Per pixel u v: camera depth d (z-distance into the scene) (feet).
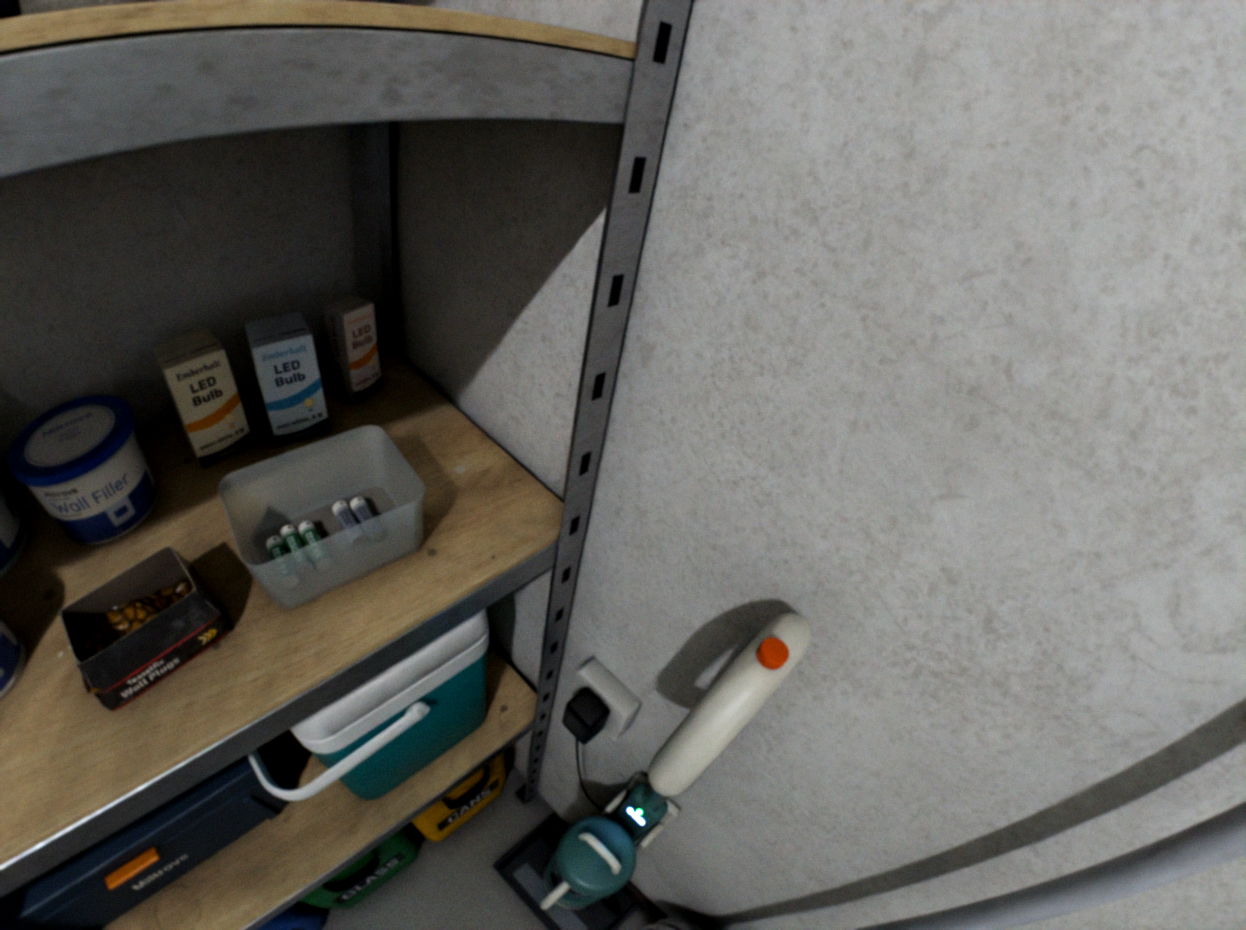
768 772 1.543
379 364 1.889
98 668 0.833
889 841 1.262
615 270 1.064
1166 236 0.476
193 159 1.278
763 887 1.900
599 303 1.090
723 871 2.096
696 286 1.060
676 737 0.909
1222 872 0.585
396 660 1.297
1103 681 0.723
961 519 0.844
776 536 1.170
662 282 1.117
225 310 1.636
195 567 1.225
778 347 0.985
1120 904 0.771
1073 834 0.833
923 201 0.694
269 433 1.669
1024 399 0.699
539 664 2.511
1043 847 0.897
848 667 1.156
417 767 2.142
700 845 2.137
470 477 1.681
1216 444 0.507
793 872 1.686
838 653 1.163
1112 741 0.731
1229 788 0.568
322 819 1.923
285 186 1.551
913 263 0.745
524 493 1.668
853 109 0.702
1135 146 0.460
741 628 1.373
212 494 1.422
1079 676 0.755
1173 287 0.492
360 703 1.497
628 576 1.652
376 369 1.885
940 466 0.841
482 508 1.590
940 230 0.695
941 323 0.751
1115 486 0.633
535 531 1.557
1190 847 0.493
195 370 1.317
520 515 1.595
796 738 1.384
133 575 1.016
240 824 1.701
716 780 1.789
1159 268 0.497
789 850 1.643
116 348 1.396
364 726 1.576
